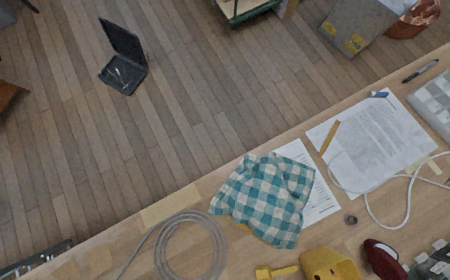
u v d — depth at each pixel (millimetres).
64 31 1625
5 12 1569
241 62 1492
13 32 1640
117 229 382
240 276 355
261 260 360
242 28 1573
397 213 373
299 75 1447
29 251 1199
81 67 1528
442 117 416
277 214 322
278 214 323
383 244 343
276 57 1493
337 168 398
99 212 1244
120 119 1404
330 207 379
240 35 1556
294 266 347
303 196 369
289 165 372
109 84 1481
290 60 1482
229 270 358
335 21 1367
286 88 1423
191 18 1615
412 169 393
